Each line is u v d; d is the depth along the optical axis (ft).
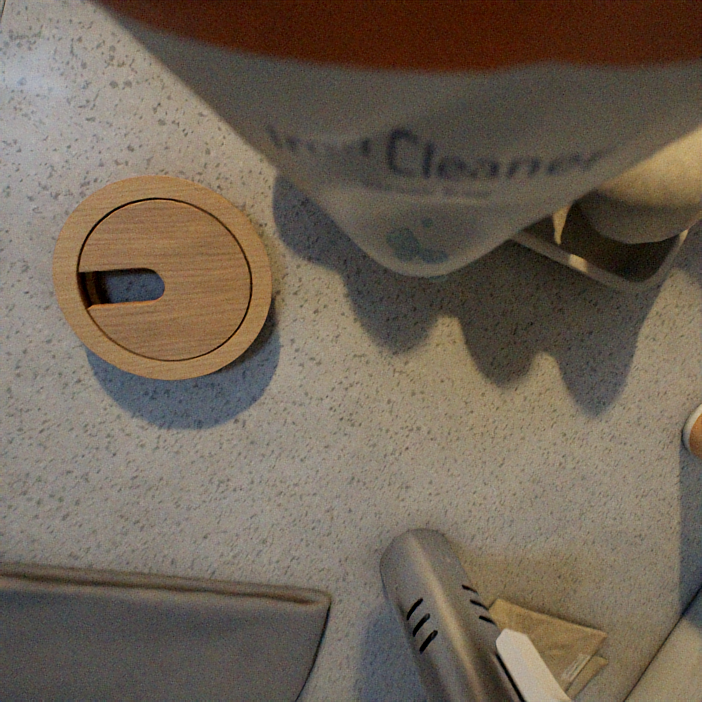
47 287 0.710
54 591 0.823
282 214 0.761
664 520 1.224
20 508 0.803
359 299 0.837
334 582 1.019
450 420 0.964
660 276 0.861
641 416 1.091
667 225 0.708
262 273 0.723
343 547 0.996
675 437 1.140
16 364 0.732
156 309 0.702
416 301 0.865
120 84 0.656
